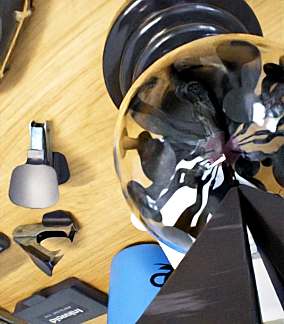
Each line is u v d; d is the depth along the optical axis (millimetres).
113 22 154
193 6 136
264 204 52
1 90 190
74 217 269
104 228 280
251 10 150
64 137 216
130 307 238
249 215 60
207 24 131
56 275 328
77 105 200
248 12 150
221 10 138
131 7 147
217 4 147
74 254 304
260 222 51
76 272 325
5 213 262
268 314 235
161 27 141
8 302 366
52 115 204
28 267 317
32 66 181
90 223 275
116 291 259
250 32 157
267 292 244
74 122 208
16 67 181
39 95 194
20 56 177
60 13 163
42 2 159
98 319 404
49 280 334
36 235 259
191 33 131
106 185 246
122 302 246
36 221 270
